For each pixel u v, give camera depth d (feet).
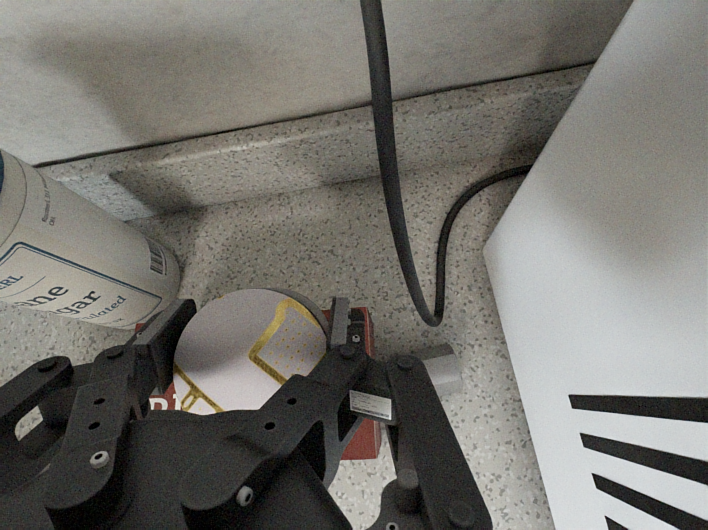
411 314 0.946
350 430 0.404
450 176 1.051
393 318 0.948
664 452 0.390
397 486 0.279
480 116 0.886
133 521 0.256
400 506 0.282
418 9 0.686
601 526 0.552
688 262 0.322
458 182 1.043
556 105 0.887
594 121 0.415
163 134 0.892
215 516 0.238
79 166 0.900
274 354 0.491
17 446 0.356
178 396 0.484
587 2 0.721
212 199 1.062
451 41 0.761
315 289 0.990
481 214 1.008
